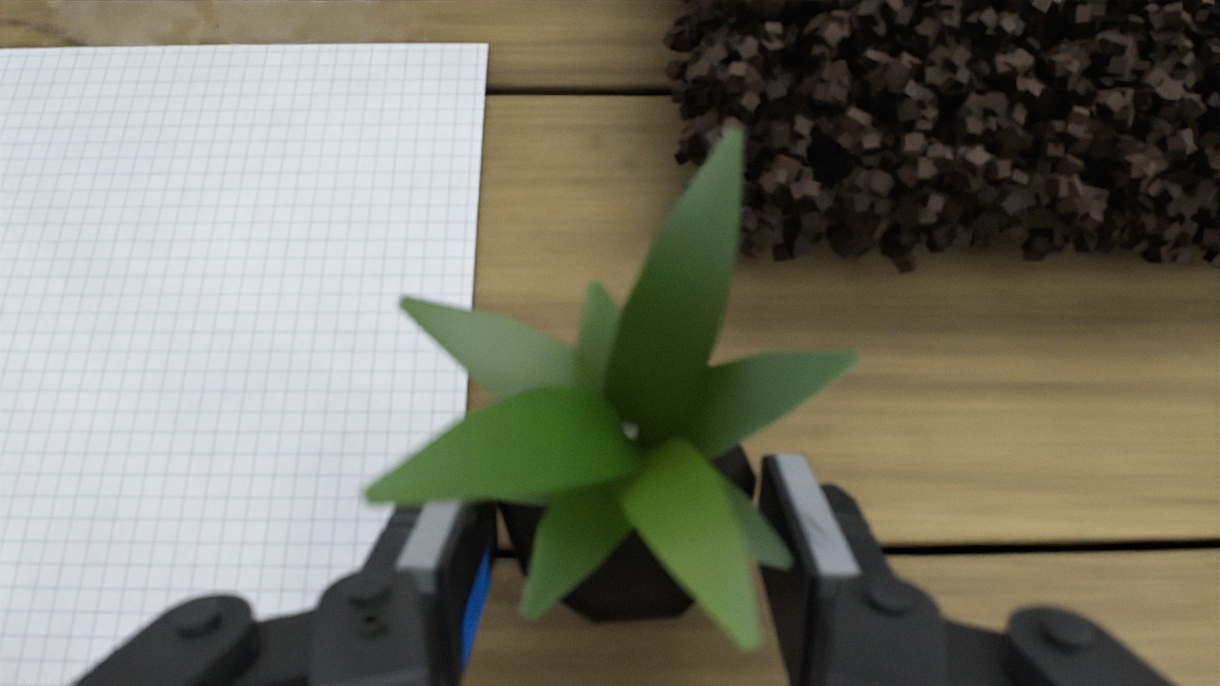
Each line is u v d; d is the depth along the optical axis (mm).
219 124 202
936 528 170
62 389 176
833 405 179
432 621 98
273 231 191
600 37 216
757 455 175
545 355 95
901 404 180
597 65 212
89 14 217
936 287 190
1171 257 178
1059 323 188
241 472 170
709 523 82
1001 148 164
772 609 121
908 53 177
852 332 186
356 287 186
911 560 168
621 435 95
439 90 207
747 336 185
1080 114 153
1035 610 88
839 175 180
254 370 179
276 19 217
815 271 191
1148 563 168
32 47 212
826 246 194
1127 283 192
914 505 171
